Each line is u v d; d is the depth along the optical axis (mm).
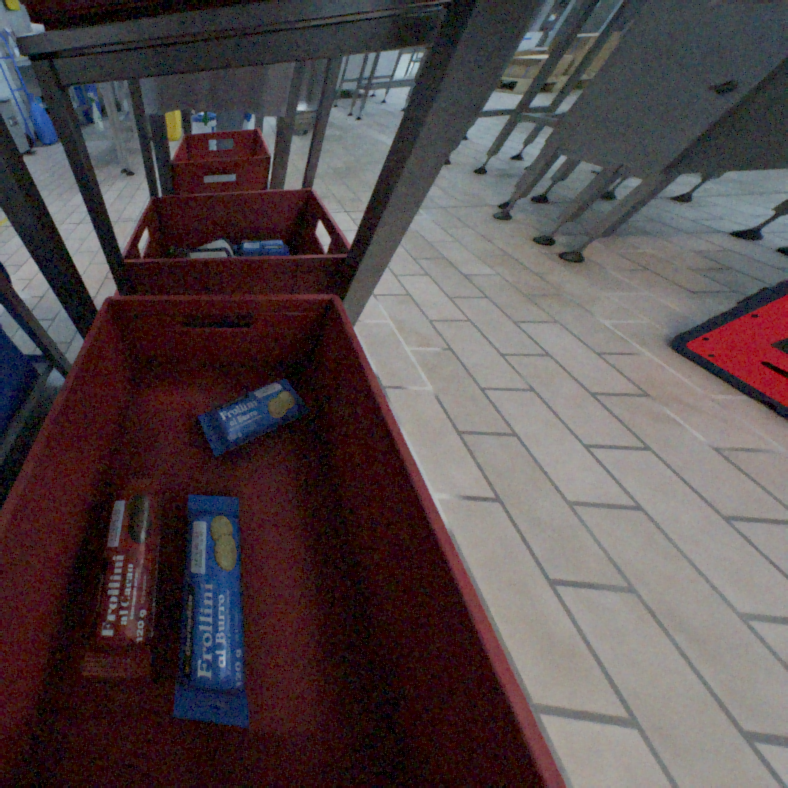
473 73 191
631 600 428
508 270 1014
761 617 406
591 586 442
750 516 485
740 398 627
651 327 784
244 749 200
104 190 2060
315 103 2585
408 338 829
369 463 235
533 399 665
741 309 630
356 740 199
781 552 451
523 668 392
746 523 479
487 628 135
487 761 129
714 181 1366
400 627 193
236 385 419
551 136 1055
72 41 243
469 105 203
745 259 950
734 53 677
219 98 567
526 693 377
